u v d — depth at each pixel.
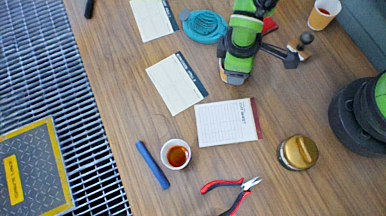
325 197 0.493
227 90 0.575
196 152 0.533
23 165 1.438
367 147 0.474
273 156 0.523
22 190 1.393
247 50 0.421
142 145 0.529
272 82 0.576
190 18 0.616
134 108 0.572
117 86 0.592
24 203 1.371
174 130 0.551
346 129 0.487
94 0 0.677
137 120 0.562
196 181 0.514
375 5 0.532
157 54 0.614
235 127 0.538
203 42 0.612
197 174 0.519
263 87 0.573
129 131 0.555
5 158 1.456
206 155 0.530
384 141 0.451
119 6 0.667
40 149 1.463
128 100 0.579
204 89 0.576
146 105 0.573
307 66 0.585
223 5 0.651
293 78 0.577
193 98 0.570
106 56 0.619
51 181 1.401
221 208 0.496
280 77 0.579
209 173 0.518
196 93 0.574
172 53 0.613
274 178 0.509
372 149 0.472
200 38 0.603
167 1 0.662
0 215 1.357
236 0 0.353
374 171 0.504
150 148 0.541
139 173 0.525
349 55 0.589
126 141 0.548
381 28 0.541
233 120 0.543
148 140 0.546
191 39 0.623
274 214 0.488
